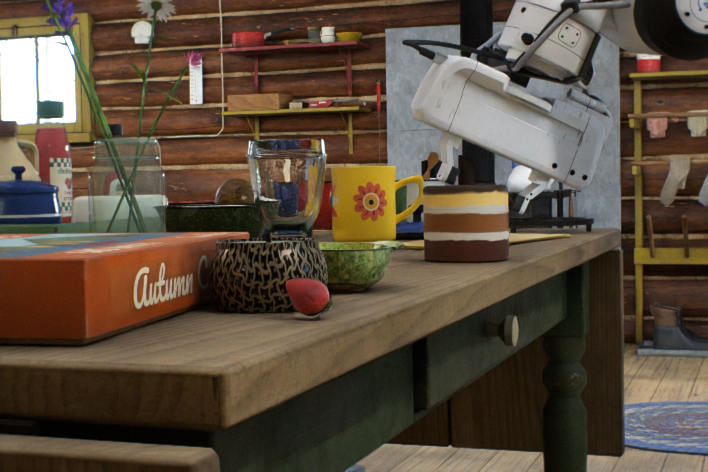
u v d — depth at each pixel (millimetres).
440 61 1172
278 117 6518
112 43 6849
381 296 857
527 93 1174
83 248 707
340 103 6428
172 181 6755
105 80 6905
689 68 5801
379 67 6355
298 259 763
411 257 1280
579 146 1212
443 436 2041
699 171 5813
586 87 1252
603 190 5915
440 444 2044
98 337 634
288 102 6410
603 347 1939
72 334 614
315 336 648
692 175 5820
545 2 1159
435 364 1057
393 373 984
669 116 5564
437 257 1193
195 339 638
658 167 5883
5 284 620
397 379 994
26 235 909
